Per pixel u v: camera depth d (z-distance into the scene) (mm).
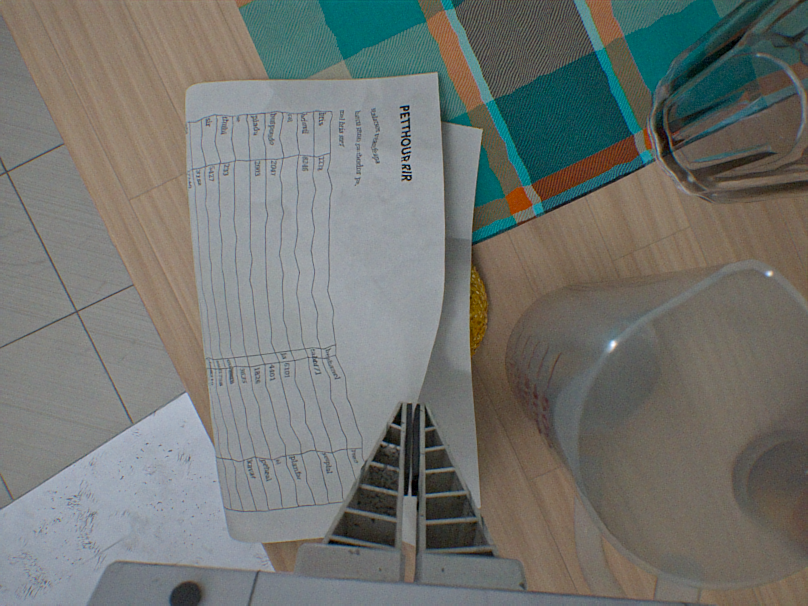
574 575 283
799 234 266
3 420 1204
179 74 268
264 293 232
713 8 257
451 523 151
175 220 274
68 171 1153
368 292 215
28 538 484
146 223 274
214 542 480
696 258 268
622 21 259
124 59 268
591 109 263
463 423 253
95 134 271
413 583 117
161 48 267
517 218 268
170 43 266
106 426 1198
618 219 268
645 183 266
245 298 235
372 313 213
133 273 277
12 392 1198
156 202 273
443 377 241
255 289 233
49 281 1174
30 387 1196
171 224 274
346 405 226
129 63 268
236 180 242
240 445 246
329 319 221
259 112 245
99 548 483
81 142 272
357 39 263
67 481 479
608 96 262
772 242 266
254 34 264
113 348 1183
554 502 280
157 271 276
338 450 233
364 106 245
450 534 154
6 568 487
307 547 138
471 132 264
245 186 241
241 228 239
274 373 233
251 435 242
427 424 193
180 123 270
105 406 1195
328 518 243
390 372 210
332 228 228
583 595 117
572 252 269
